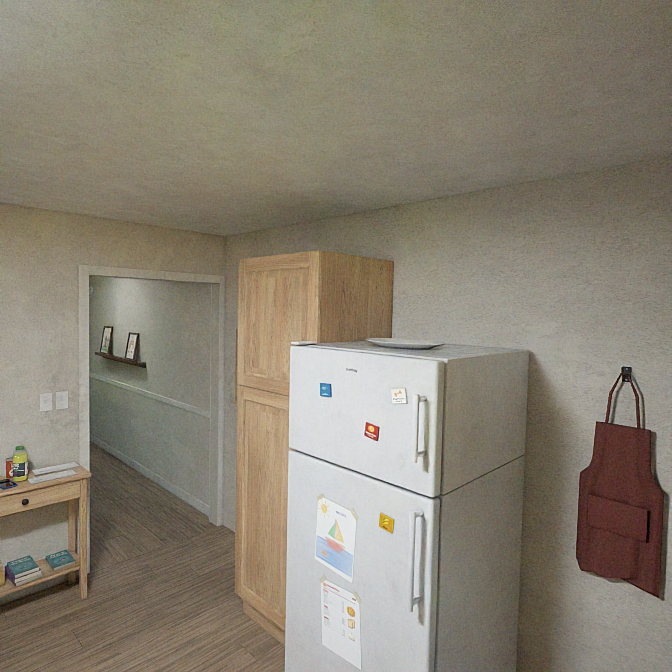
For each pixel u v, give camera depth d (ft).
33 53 3.592
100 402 19.566
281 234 10.832
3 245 9.025
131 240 10.760
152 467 16.040
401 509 5.325
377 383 5.546
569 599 6.472
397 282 8.482
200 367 13.593
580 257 6.298
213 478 12.864
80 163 6.364
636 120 4.575
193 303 13.822
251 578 8.611
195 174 6.770
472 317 7.440
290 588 6.774
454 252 7.648
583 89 3.972
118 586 9.937
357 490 5.804
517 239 6.903
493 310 7.187
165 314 15.139
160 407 15.517
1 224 8.986
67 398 9.943
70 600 9.432
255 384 8.412
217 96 4.255
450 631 5.434
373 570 5.640
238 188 7.508
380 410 5.520
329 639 6.198
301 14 3.046
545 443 6.666
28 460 9.496
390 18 3.067
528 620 6.883
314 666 6.431
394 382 5.366
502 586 6.420
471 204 7.419
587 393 6.265
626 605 5.981
